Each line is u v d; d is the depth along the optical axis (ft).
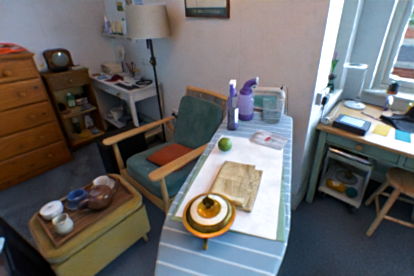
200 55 6.114
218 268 1.782
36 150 6.862
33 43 7.229
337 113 5.554
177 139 6.490
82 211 3.989
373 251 4.842
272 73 4.896
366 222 5.488
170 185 4.869
